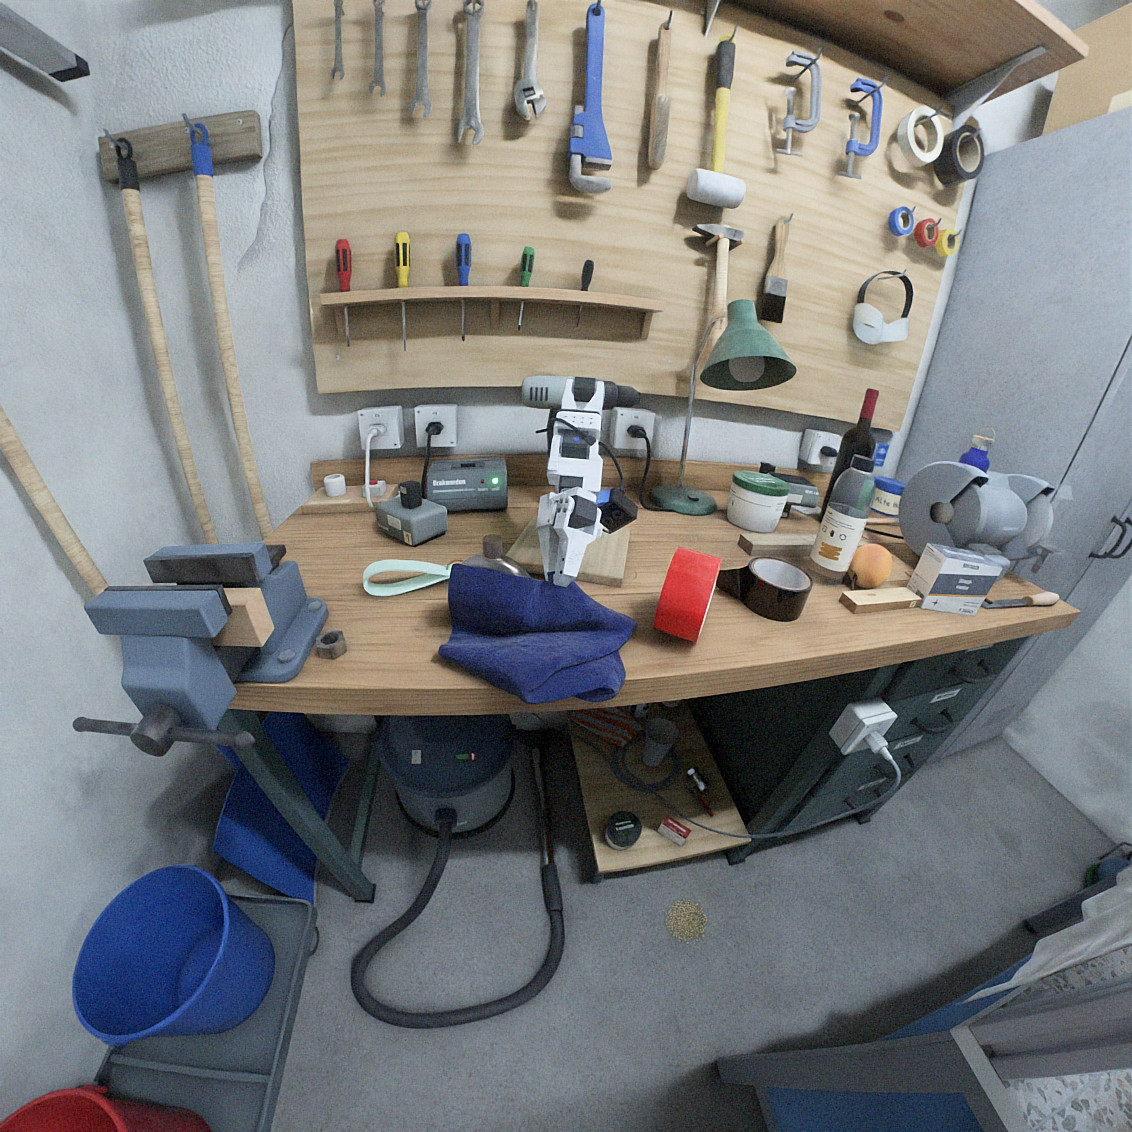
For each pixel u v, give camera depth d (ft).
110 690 1.985
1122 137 1.117
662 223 2.082
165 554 0.994
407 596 1.655
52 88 1.114
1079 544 2.145
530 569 1.849
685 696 1.383
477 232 2.029
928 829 3.062
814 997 2.035
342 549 1.996
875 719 1.779
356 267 2.035
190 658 0.828
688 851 2.757
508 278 2.194
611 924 2.651
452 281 2.164
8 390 1.310
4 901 1.096
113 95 1.312
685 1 1.385
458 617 1.443
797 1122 1.149
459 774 2.687
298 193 1.828
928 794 3.408
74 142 1.320
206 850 2.610
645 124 1.760
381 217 1.907
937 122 1.593
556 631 1.417
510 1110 1.580
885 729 1.836
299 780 3.130
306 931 2.077
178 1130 0.981
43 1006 1.098
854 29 1.412
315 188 1.755
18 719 1.357
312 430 2.625
